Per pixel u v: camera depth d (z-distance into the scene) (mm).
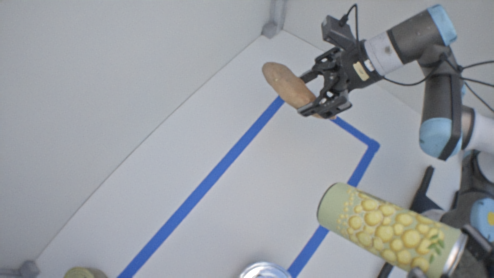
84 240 527
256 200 585
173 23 487
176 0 451
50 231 502
